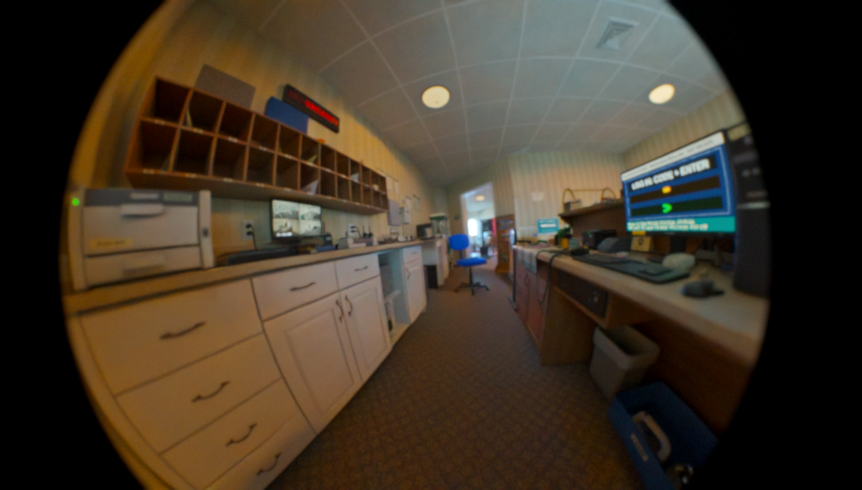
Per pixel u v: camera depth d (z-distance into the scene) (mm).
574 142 2061
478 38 717
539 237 2009
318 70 883
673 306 107
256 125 529
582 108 1226
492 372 897
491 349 1135
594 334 620
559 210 2704
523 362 909
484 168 3578
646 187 315
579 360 727
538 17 411
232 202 570
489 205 8979
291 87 723
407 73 1115
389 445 499
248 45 352
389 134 2159
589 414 391
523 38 628
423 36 730
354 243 1115
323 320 638
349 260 833
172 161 205
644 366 311
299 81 797
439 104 1503
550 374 732
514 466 322
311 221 954
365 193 1463
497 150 2769
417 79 1197
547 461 291
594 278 369
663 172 221
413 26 639
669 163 186
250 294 374
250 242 674
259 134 598
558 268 690
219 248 507
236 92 373
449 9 496
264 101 610
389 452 464
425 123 1972
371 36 685
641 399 269
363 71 1021
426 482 328
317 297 625
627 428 202
